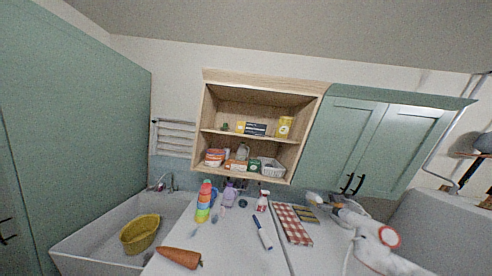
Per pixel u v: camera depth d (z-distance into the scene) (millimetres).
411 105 546
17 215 443
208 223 678
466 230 575
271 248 565
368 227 381
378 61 765
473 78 772
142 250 732
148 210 1010
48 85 441
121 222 862
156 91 920
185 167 1055
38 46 403
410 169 609
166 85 905
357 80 816
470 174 851
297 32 630
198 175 1065
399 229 797
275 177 719
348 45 670
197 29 700
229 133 647
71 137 534
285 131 687
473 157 883
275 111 885
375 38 604
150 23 703
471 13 446
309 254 577
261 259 526
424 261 665
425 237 679
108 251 717
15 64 372
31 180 454
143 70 798
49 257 556
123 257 698
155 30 754
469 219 573
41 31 402
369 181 646
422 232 693
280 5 508
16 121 396
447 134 819
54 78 451
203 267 468
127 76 707
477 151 872
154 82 905
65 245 577
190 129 963
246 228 678
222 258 509
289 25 595
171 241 551
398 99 531
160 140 1002
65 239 574
